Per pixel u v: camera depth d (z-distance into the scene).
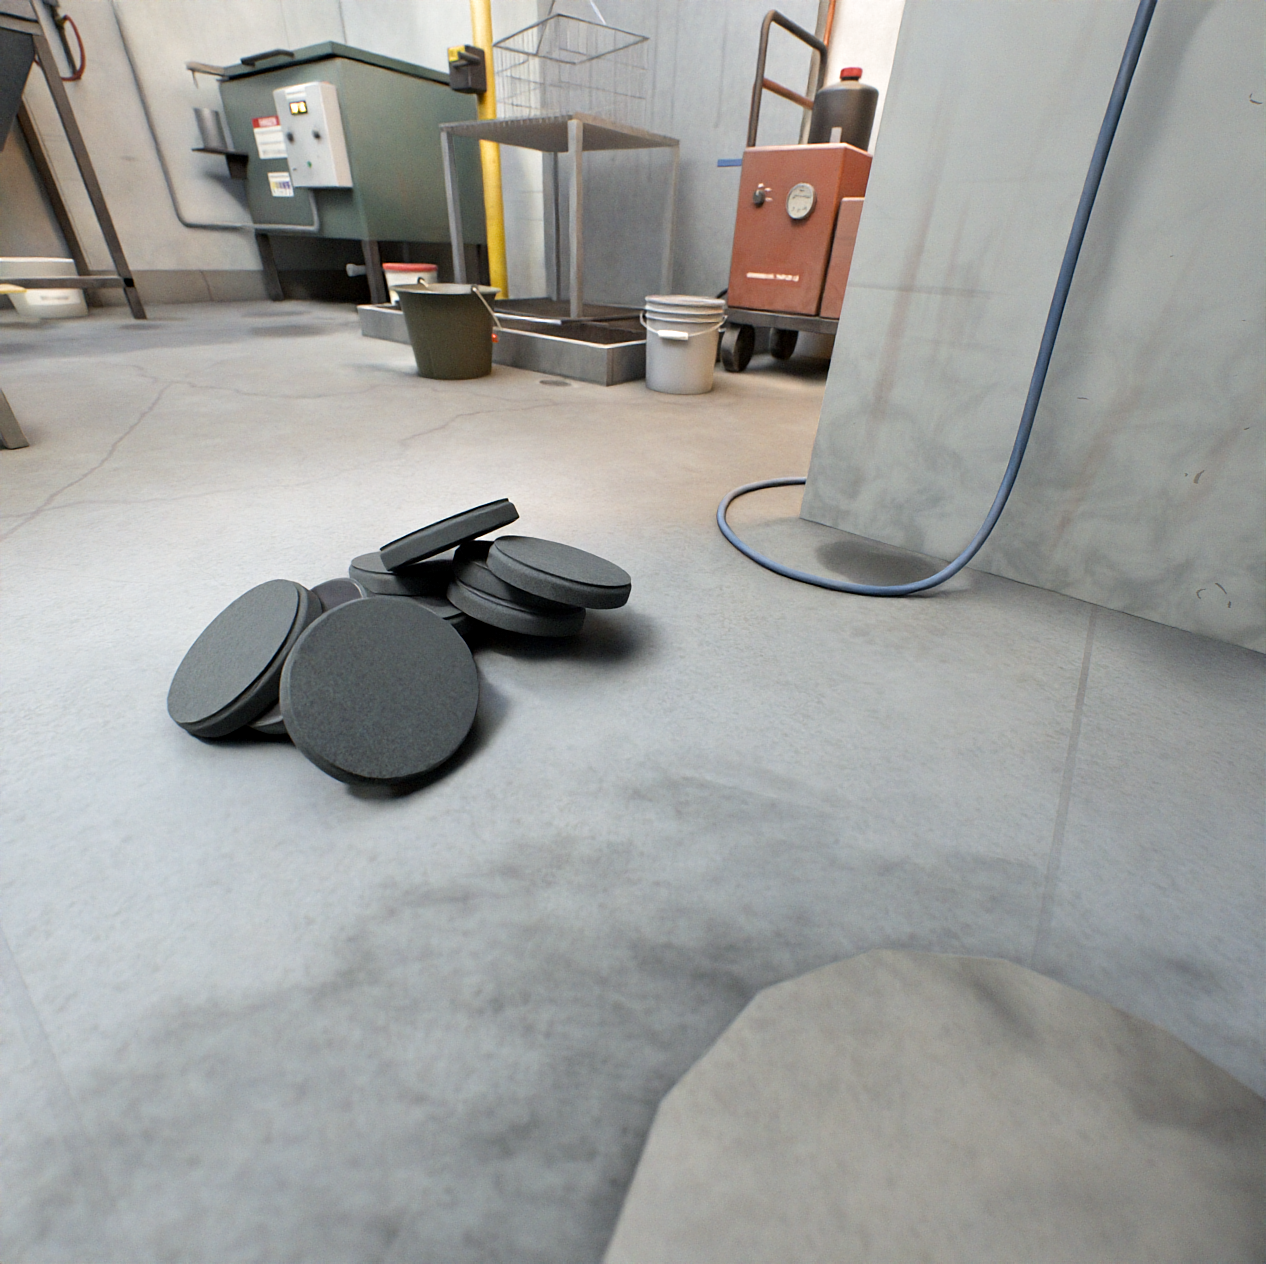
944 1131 0.279
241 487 0.976
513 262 3.203
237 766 0.474
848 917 0.388
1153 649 0.676
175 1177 0.269
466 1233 0.258
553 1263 0.251
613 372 1.772
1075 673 0.630
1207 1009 0.349
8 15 2.184
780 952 0.367
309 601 0.514
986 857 0.431
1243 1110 0.291
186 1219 0.258
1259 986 0.361
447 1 2.817
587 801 0.459
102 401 1.394
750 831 0.442
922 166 0.690
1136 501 0.693
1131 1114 0.288
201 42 2.847
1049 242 0.650
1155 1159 0.274
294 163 2.635
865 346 0.804
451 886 0.395
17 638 0.605
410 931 0.368
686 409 1.571
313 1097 0.296
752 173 1.733
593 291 2.919
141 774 0.463
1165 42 0.547
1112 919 0.395
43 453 1.075
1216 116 0.546
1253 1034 0.338
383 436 1.251
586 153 2.652
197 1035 0.316
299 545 0.807
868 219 0.743
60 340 2.047
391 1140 0.283
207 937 0.360
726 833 0.440
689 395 1.720
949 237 0.701
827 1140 0.274
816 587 0.768
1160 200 0.588
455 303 1.632
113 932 0.360
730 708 0.559
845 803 0.468
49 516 0.852
